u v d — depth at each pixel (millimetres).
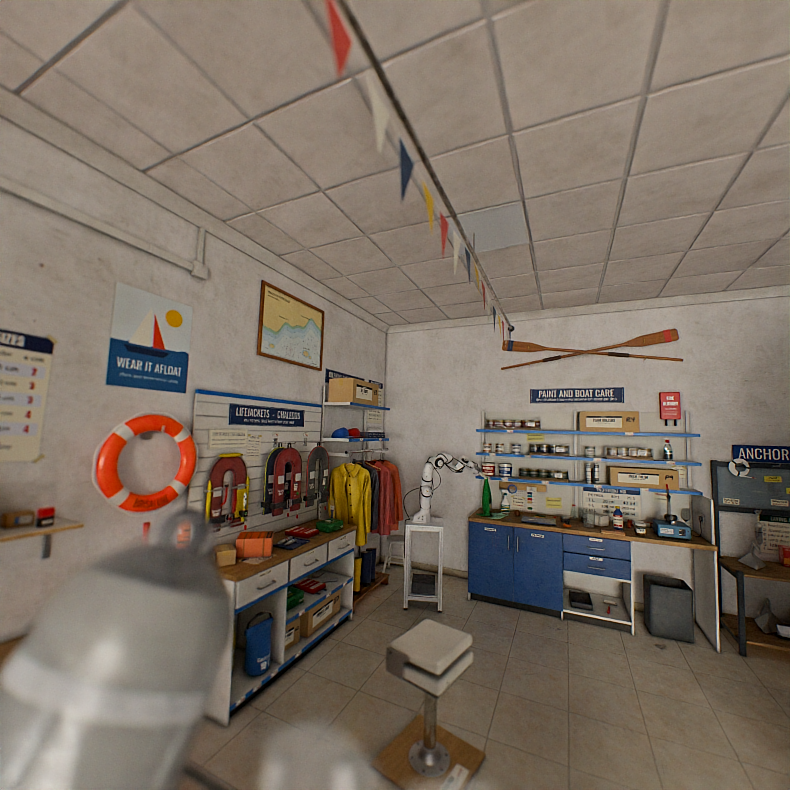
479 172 2113
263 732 2154
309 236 2877
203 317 2649
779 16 1251
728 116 1671
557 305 4263
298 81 1576
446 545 4729
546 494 4284
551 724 2270
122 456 2145
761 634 3109
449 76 1536
